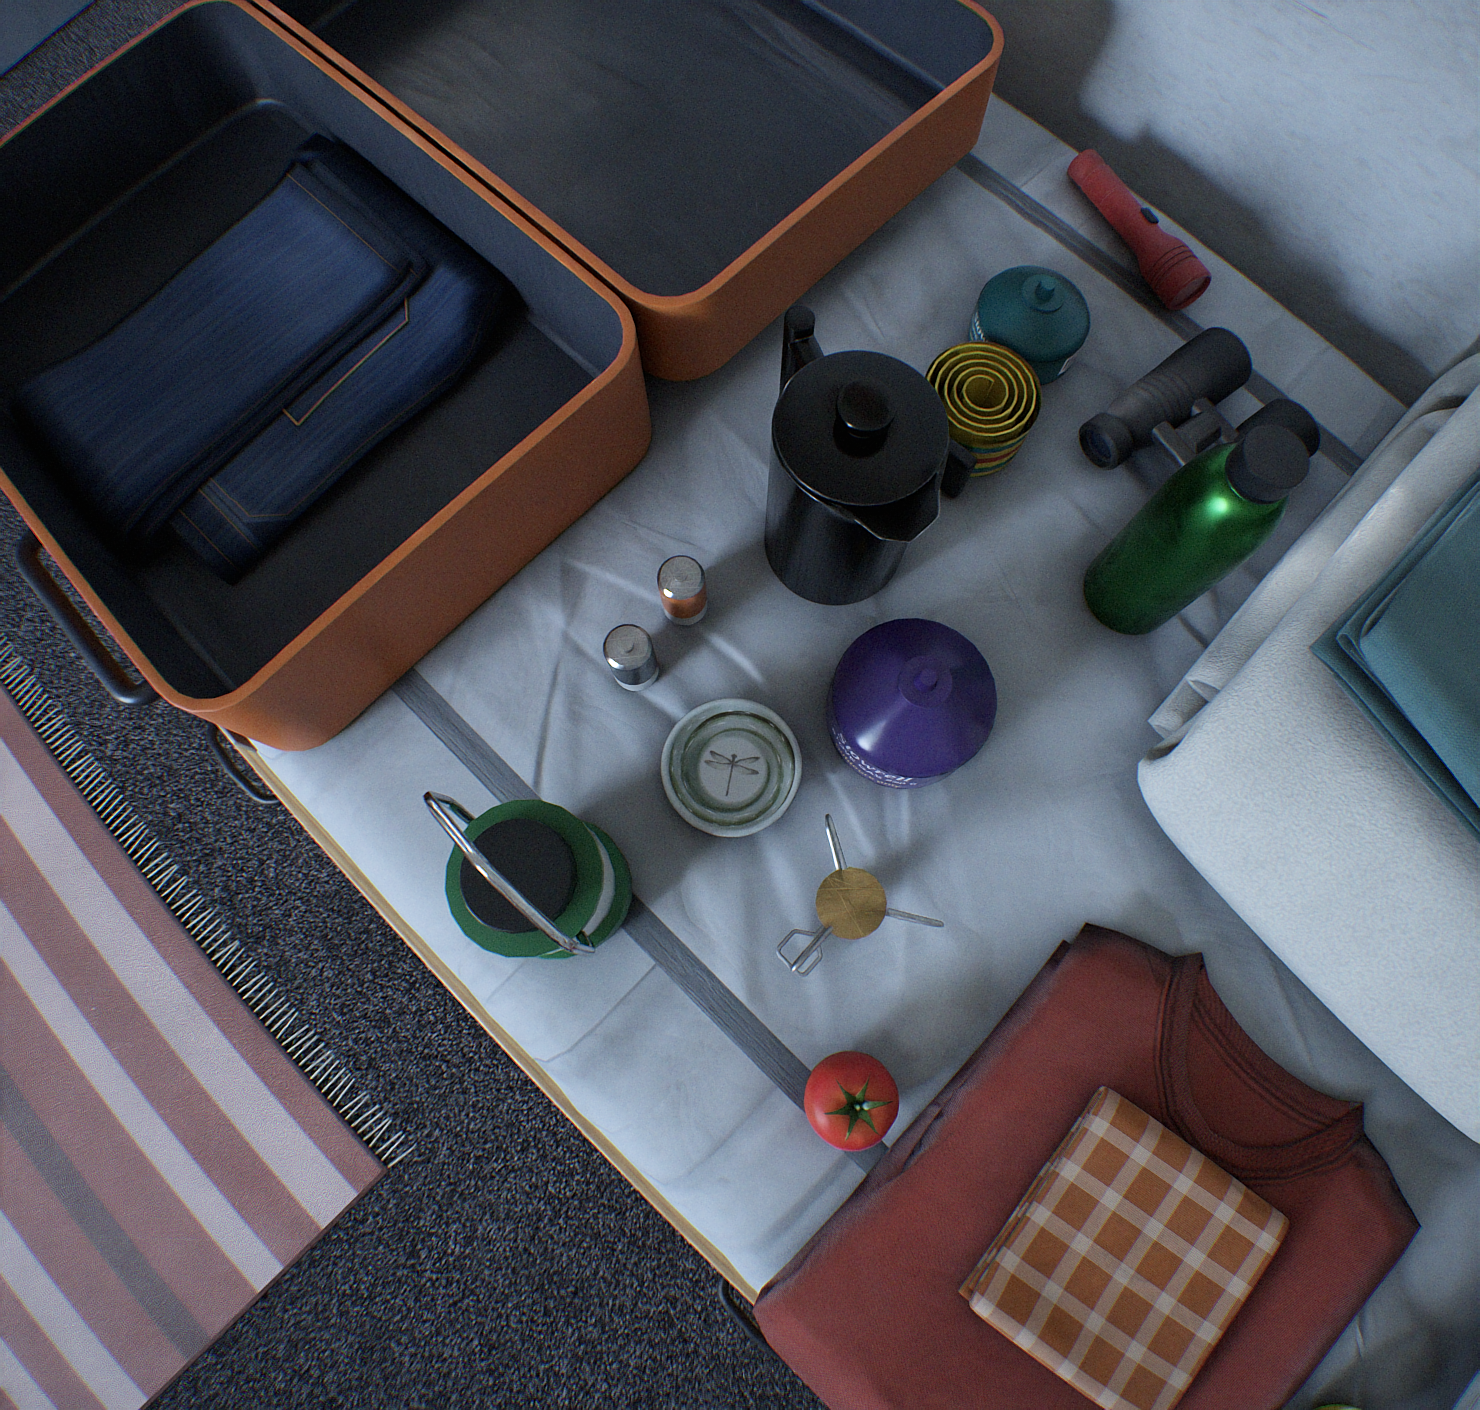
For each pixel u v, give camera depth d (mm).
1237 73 719
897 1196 553
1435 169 654
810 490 525
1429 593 487
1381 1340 551
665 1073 592
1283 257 819
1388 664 463
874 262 761
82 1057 1065
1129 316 753
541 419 701
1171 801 580
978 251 767
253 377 669
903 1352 529
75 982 1089
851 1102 551
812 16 770
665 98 746
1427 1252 569
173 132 748
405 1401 982
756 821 618
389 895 649
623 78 752
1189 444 675
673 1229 1048
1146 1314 528
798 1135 583
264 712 551
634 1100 590
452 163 628
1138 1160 551
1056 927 622
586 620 671
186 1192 1029
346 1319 1006
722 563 686
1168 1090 583
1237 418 731
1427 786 488
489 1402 987
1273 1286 543
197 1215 1022
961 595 684
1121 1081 582
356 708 634
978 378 678
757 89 748
